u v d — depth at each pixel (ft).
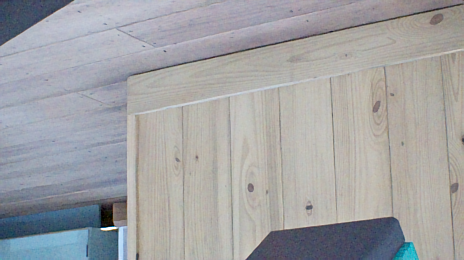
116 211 15.339
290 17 8.766
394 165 8.568
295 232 0.239
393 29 8.763
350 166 8.757
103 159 12.990
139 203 9.707
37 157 12.862
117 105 10.934
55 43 9.183
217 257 9.195
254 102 9.328
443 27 8.548
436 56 8.579
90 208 15.478
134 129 9.859
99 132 11.853
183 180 9.535
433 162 8.410
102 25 8.795
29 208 15.626
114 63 9.696
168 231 9.493
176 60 9.660
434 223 8.302
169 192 9.572
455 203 8.251
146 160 9.765
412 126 8.560
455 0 8.458
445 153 8.375
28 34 8.927
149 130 9.817
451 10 8.543
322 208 8.804
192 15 8.642
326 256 0.222
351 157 8.769
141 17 8.656
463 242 8.155
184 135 9.616
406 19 8.723
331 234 0.231
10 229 16.151
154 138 9.771
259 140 9.227
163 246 9.487
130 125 9.890
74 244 15.247
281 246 0.235
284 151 9.086
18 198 14.974
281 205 8.995
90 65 9.734
